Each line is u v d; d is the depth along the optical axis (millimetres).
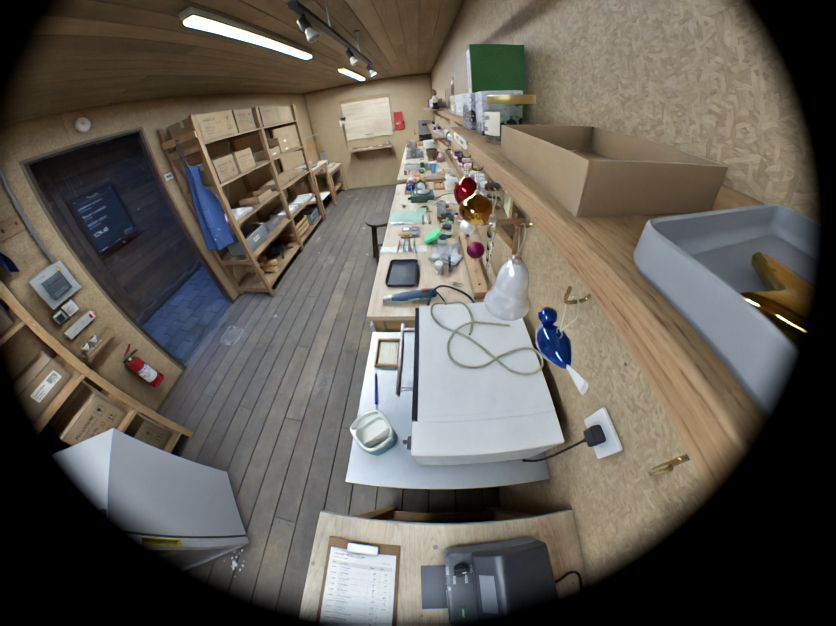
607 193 105
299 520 672
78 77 515
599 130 211
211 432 1055
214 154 2102
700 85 130
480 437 372
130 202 1938
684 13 113
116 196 1748
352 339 1778
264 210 2974
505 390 454
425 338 624
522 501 496
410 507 742
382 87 3983
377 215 2461
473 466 462
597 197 107
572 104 375
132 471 372
